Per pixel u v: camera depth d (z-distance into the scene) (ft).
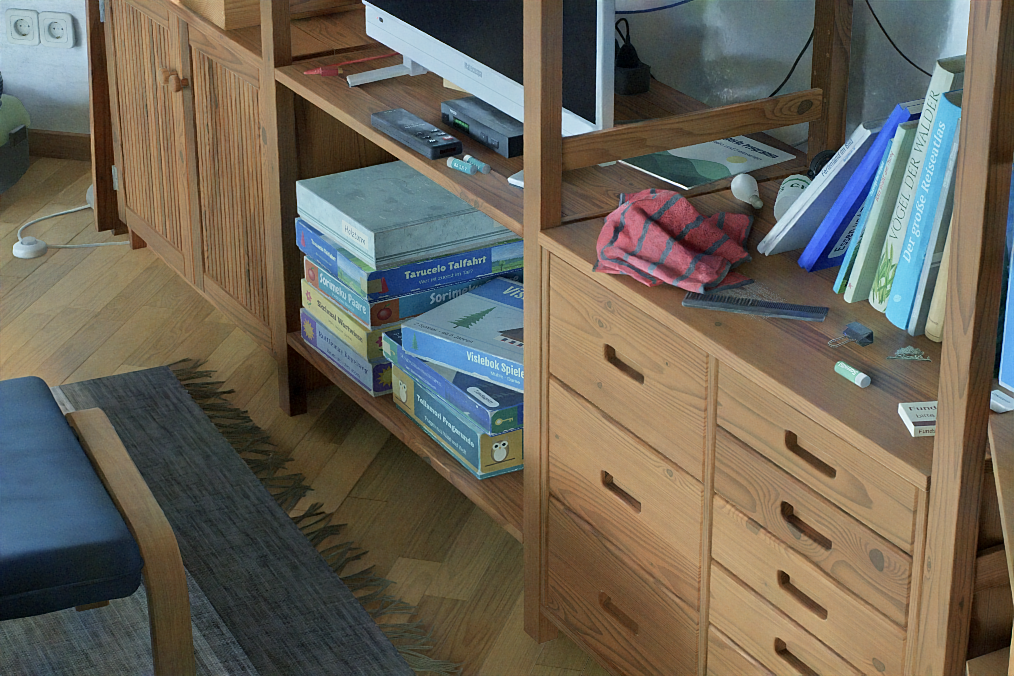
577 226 10.004
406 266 11.872
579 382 9.950
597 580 10.183
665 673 9.814
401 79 12.004
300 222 12.421
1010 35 7.125
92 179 16.586
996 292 7.501
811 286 9.388
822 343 8.876
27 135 16.152
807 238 9.691
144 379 13.465
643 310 9.313
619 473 9.805
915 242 8.787
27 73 16.833
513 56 10.814
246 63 12.742
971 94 7.272
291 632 10.903
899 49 10.699
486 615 11.074
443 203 12.080
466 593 11.263
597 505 10.038
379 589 11.263
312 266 12.380
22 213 15.971
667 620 9.703
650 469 9.564
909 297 8.911
